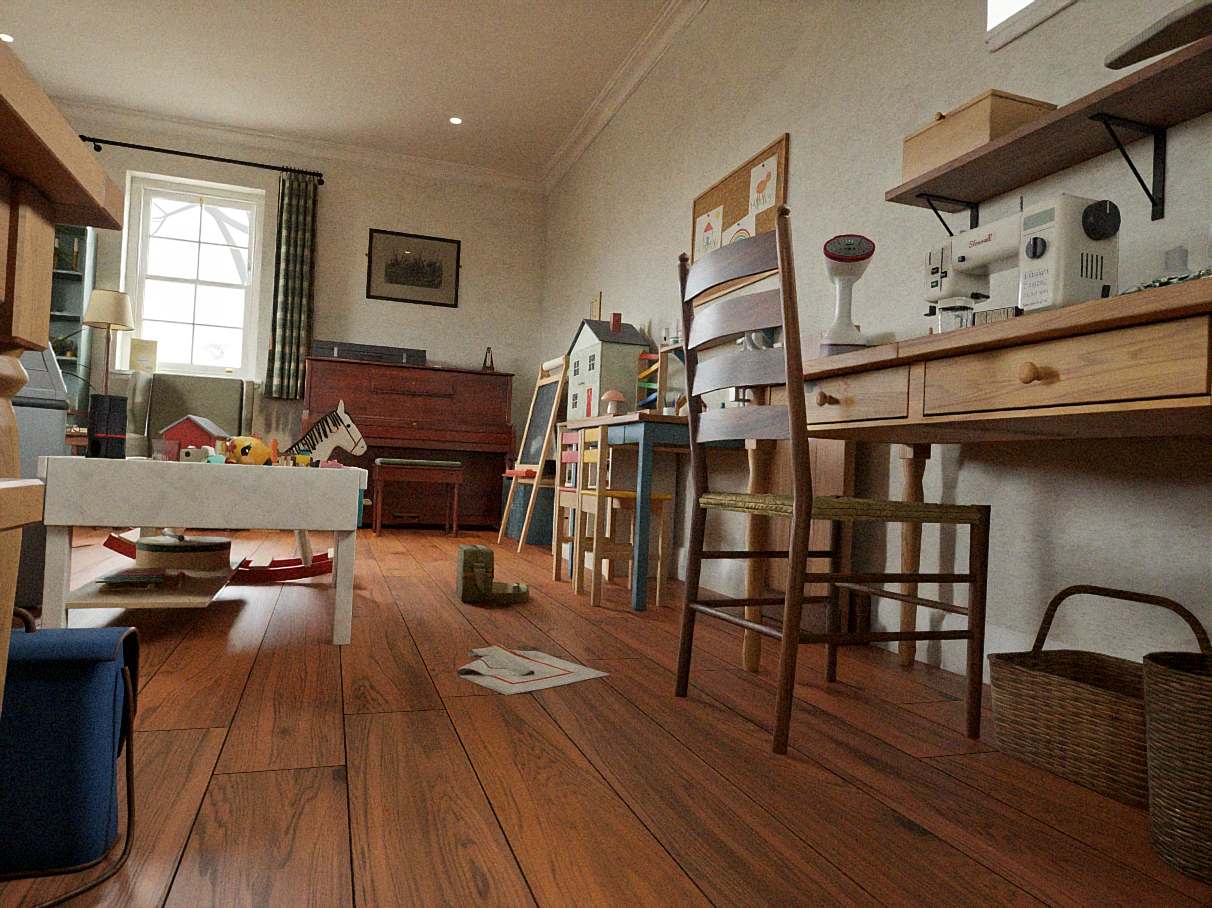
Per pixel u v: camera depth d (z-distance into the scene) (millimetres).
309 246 5902
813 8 2964
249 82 5096
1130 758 1256
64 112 5521
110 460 1923
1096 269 1482
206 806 1105
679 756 1388
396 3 4146
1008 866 1037
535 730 1491
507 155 6090
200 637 2124
